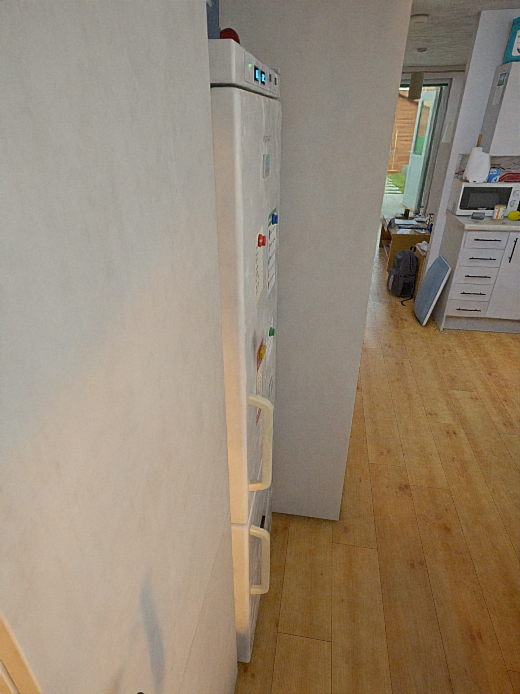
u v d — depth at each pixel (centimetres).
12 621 24.1
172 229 43.6
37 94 22.7
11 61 20.8
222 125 61.4
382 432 241.1
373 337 346.1
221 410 73.8
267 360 117.7
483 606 156.2
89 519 31.5
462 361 312.0
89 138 27.7
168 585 51.9
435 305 378.0
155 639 48.8
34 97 22.5
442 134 652.5
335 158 117.6
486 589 161.7
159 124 38.4
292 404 161.1
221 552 84.4
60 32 24.2
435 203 700.5
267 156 85.5
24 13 21.4
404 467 217.1
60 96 24.5
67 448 27.9
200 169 51.3
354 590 160.8
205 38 49.5
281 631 148.1
